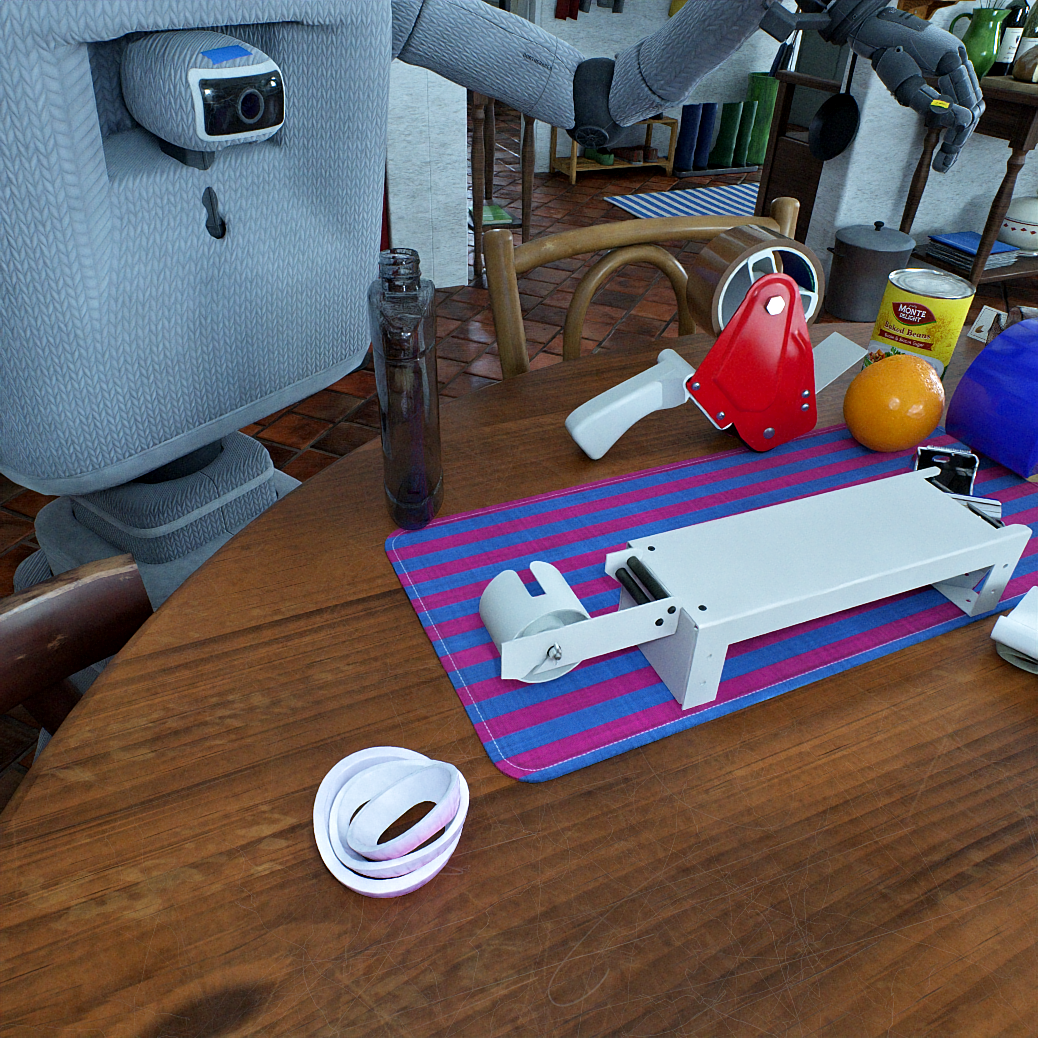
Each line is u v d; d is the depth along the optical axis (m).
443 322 2.854
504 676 0.411
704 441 0.711
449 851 0.376
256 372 0.783
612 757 0.435
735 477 0.660
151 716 0.450
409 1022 0.327
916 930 0.362
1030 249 3.001
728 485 0.650
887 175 2.970
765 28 0.659
